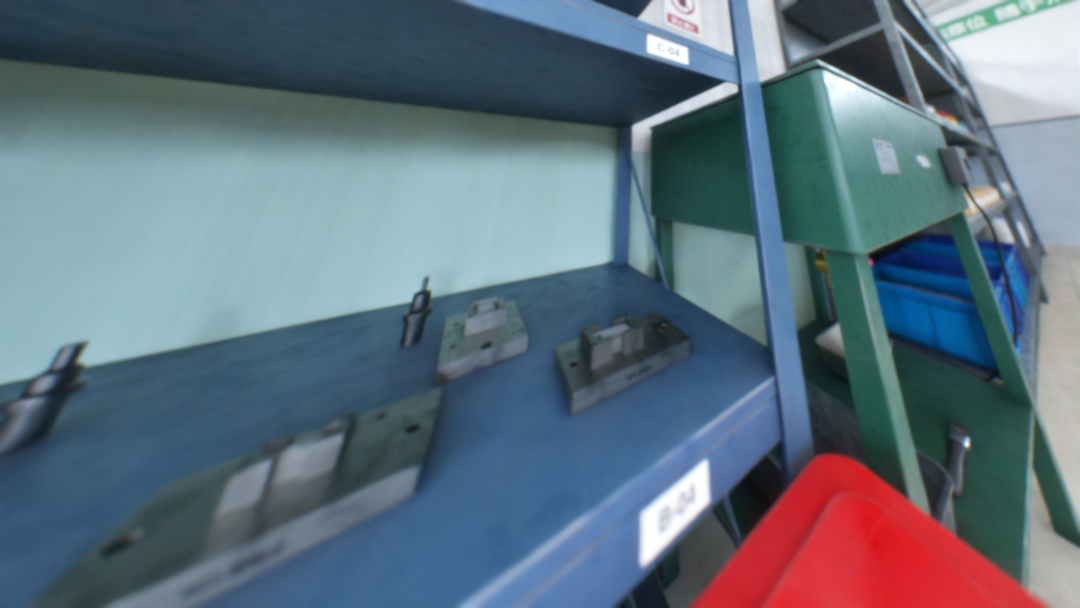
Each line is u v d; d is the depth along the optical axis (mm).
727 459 194
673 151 614
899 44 991
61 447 188
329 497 142
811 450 235
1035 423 534
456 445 183
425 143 487
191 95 361
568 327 332
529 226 545
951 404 551
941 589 144
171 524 132
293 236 376
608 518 147
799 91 365
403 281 424
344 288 389
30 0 207
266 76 352
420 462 159
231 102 378
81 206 300
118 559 120
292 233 377
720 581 153
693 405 211
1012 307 584
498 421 201
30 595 118
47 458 180
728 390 226
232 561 121
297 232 379
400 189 452
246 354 292
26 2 209
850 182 306
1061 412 753
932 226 839
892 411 246
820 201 317
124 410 219
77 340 281
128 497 156
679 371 250
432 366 265
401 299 418
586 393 213
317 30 254
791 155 359
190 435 195
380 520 142
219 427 201
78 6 215
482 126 546
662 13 967
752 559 162
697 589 441
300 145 403
